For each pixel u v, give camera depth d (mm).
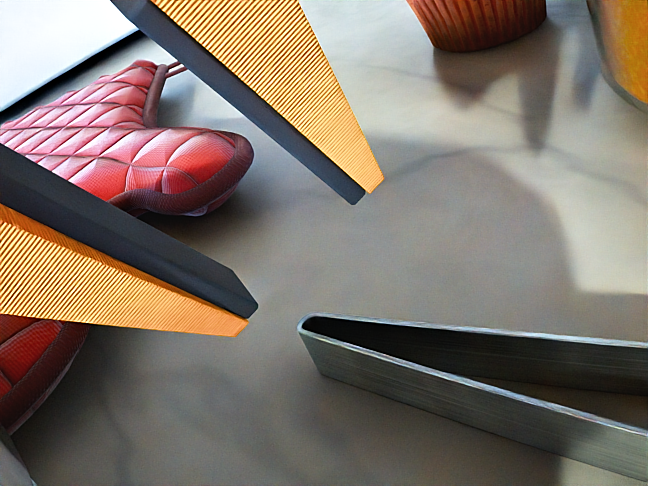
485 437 139
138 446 174
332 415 160
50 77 529
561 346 134
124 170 267
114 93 357
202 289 64
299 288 205
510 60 281
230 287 68
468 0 283
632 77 196
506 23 290
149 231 62
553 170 207
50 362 189
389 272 196
